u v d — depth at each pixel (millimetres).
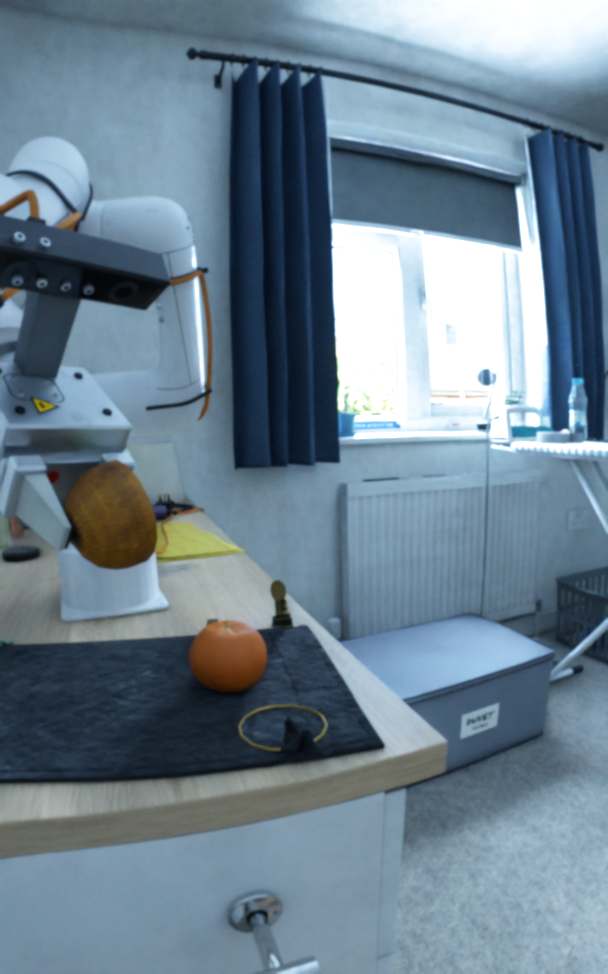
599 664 1946
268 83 1568
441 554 2009
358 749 342
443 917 893
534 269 2226
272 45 1661
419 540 1972
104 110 1522
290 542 1913
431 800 1281
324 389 1798
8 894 263
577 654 1686
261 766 329
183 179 1642
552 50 1646
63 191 414
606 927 824
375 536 1906
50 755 326
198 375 611
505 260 2304
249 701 412
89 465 303
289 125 1636
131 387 608
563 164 1941
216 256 1714
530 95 1939
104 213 500
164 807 289
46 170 406
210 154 1657
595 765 1324
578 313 2022
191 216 1669
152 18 1477
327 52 1713
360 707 397
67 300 293
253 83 1518
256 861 313
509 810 1200
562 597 2372
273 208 1614
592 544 2398
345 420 1913
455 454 2086
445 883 985
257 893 313
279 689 432
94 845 278
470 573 2065
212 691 429
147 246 514
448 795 1295
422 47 1672
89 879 279
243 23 1534
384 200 2008
